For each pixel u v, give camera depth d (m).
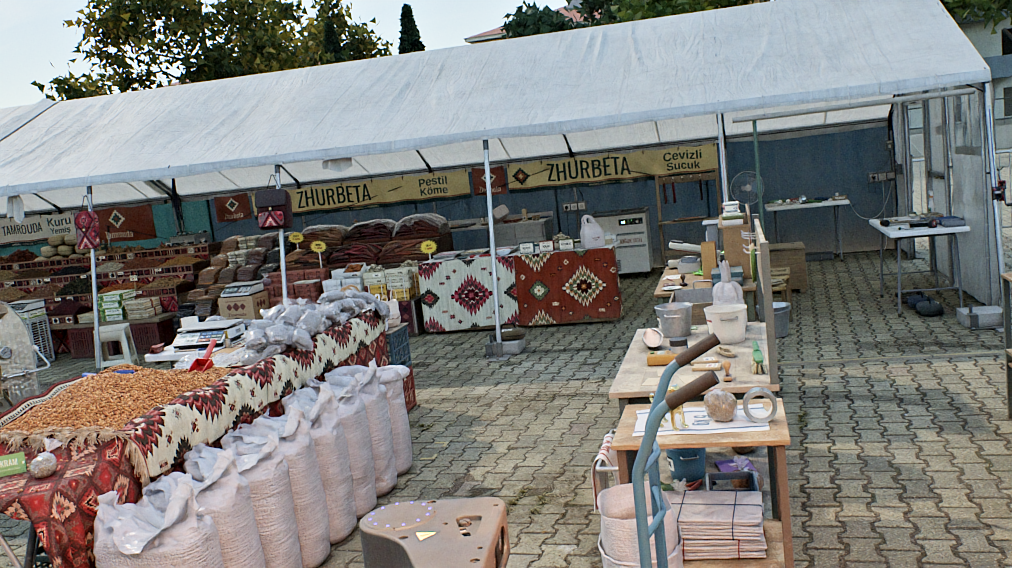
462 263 9.515
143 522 3.435
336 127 9.161
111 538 3.342
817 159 12.184
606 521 2.772
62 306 10.797
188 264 11.121
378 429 5.034
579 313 9.312
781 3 9.705
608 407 6.345
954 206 8.915
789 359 7.091
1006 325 5.177
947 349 6.879
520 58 9.817
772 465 3.526
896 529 4.012
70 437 3.770
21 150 10.532
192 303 10.459
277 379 4.895
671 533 2.778
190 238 13.454
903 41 8.191
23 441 3.816
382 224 11.022
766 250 3.394
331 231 11.165
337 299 6.067
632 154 12.593
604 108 8.270
